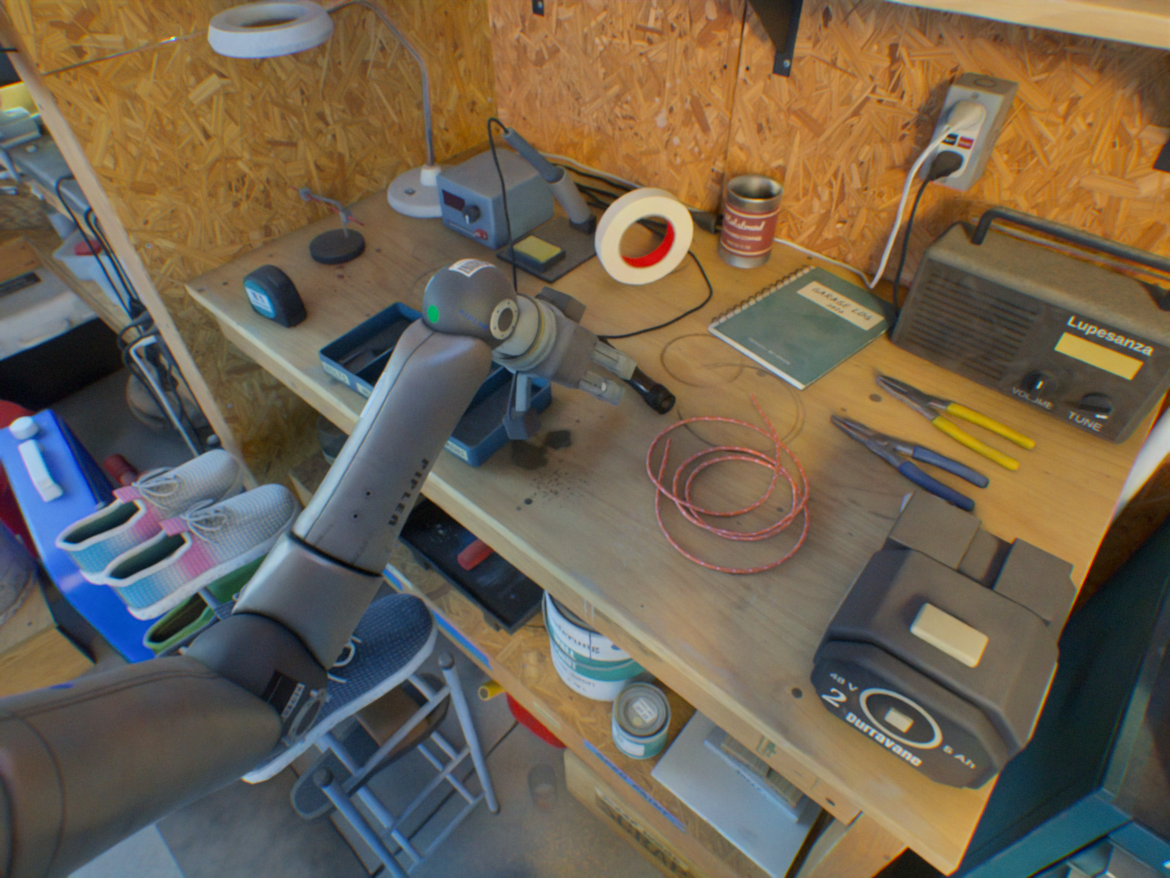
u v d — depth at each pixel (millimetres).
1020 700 464
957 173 782
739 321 888
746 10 898
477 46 1197
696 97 1007
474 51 1197
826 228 983
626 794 981
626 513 696
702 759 928
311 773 1044
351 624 492
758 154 991
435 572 1157
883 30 799
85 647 1623
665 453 745
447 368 509
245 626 464
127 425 2137
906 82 812
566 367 622
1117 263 714
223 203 995
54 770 277
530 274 994
